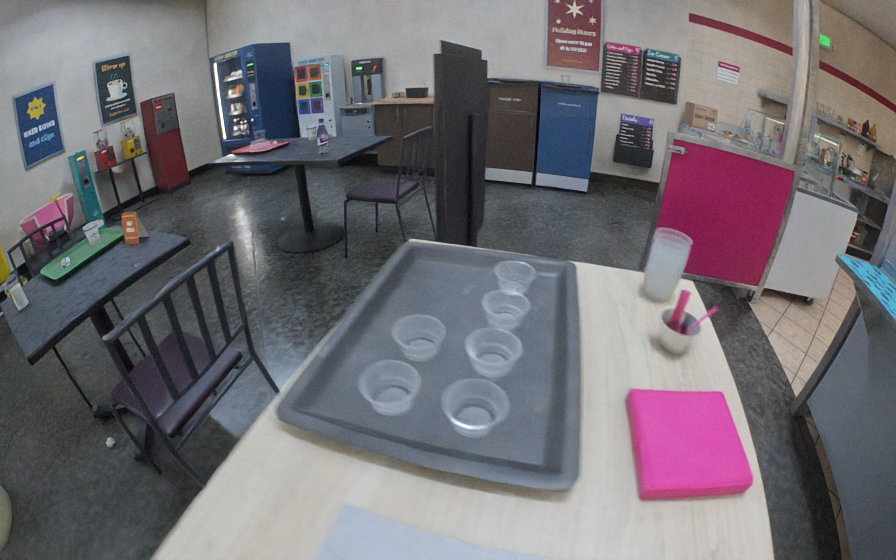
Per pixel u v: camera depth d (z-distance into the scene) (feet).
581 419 1.083
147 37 11.506
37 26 5.717
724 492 0.794
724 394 1.159
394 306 1.727
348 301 6.909
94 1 7.851
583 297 1.779
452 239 3.011
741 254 5.982
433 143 12.947
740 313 6.182
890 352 1.945
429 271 1.996
